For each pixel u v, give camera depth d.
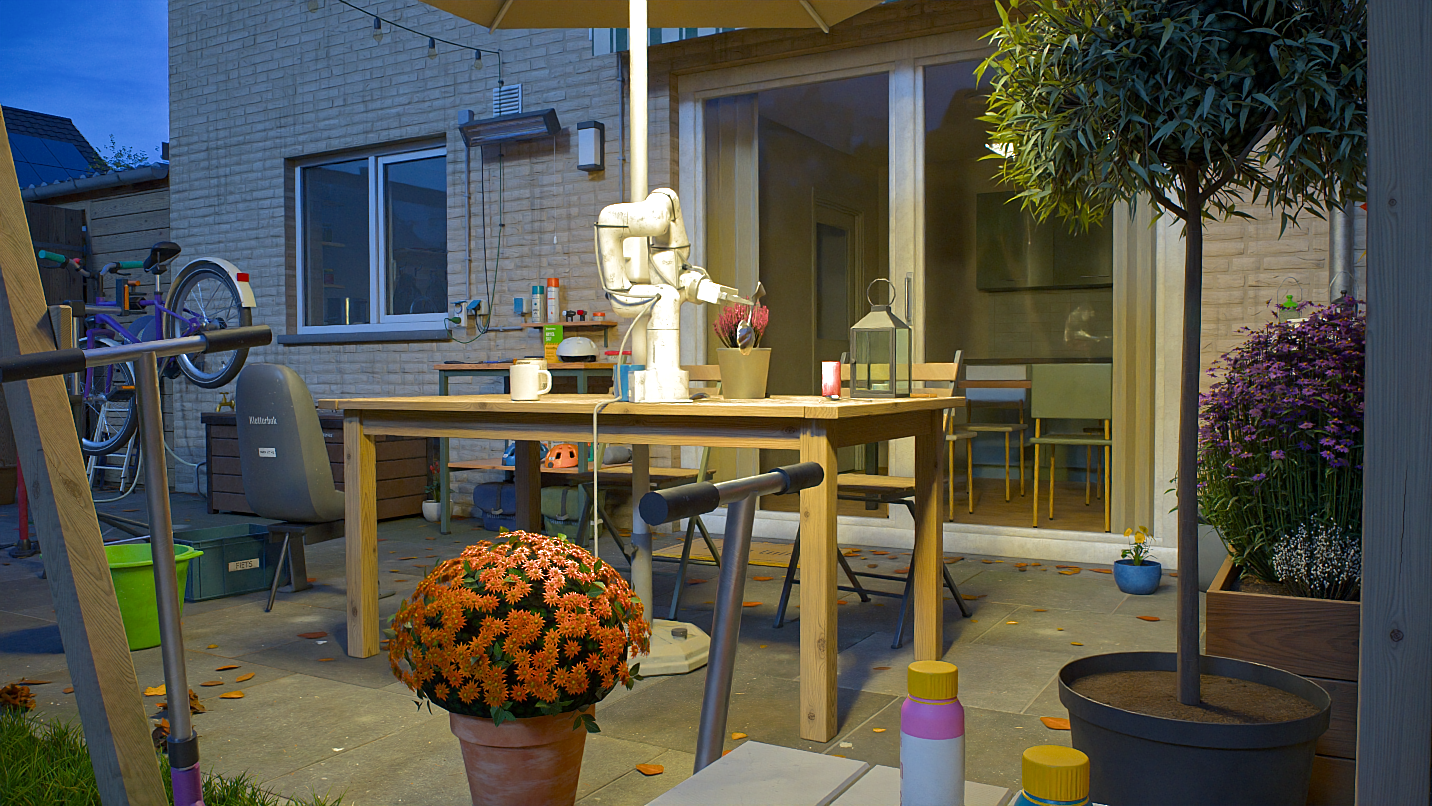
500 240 5.939
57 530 1.691
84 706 1.668
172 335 4.431
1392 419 1.154
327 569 4.486
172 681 1.473
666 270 2.620
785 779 0.765
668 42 5.365
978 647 3.172
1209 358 4.191
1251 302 4.111
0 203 1.797
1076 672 1.741
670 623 3.196
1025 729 2.438
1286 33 1.453
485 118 5.967
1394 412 1.153
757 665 2.994
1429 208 1.131
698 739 1.107
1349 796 1.799
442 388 5.422
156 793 1.667
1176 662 1.782
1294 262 4.033
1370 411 1.164
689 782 0.760
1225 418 2.138
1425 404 1.138
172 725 1.490
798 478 1.168
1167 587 4.030
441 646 1.783
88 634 1.669
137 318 7.626
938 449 2.992
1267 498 2.050
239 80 6.999
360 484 3.051
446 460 5.440
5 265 1.767
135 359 1.363
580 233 5.670
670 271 2.623
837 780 0.762
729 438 2.467
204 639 3.289
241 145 7.007
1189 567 1.583
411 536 5.393
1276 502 2.116
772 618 3.566
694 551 4.800
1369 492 1.167
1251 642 1.868
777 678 2.863
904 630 3.392
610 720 2.520
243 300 4.189
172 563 1.443
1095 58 1.428
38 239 7.570
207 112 7.168
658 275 2.634
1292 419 1.949
